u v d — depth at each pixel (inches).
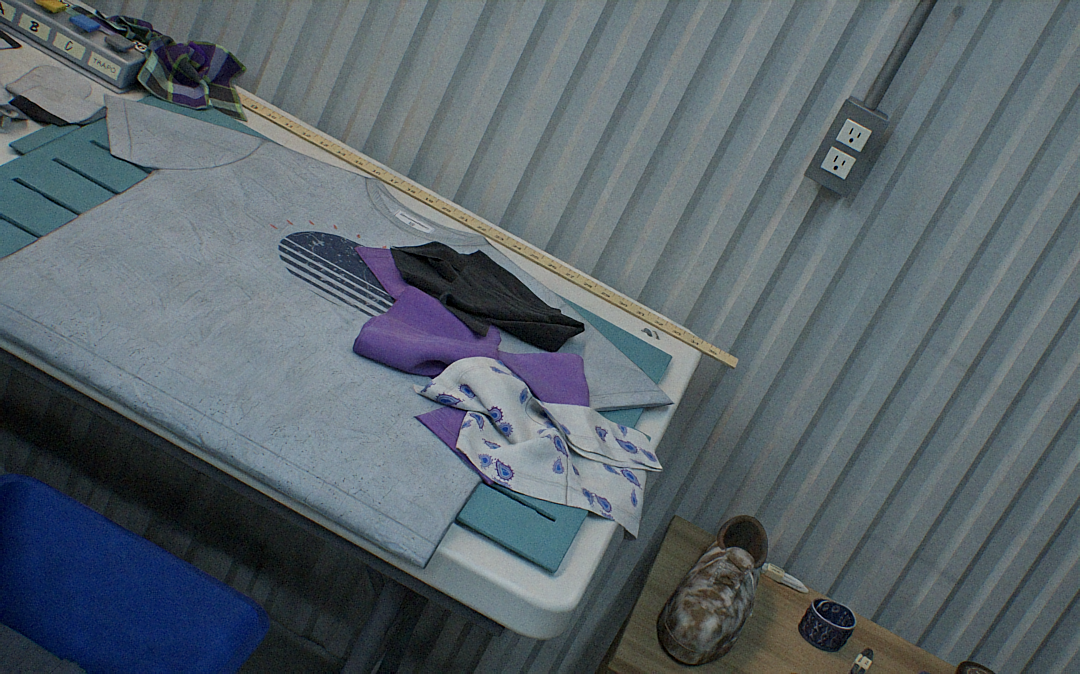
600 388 80.14
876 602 95.70
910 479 93.48
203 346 68.21
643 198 91.69
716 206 90.91
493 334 79.12
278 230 79.40
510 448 70.22
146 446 103.49
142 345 66.18
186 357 66.85
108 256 70.85
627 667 81.73
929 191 87.70
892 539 94.64
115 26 87.76
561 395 76.45
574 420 74.85
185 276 72.22
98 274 69.34
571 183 91.76
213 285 72.60
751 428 94.39
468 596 65.31
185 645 90.79
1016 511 92.74
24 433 104.51
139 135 81.41
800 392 92.96
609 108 89.98
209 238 75.90
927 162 87.77
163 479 103.37
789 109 87.93
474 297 80.55
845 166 86.30
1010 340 89.79
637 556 98.62
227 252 75.54
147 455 103.68
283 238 78.95
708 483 95.61
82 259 69.78
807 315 91.24
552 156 92.05
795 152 89.10
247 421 65.33
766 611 90.79
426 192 91.54
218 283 72.92
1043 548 92.56
